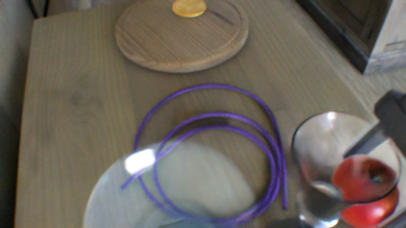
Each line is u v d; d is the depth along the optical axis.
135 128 0.405
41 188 0.353
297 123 0.405
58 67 0.485
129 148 0.386
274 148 0.376
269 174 0.360
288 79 0.456
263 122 0.407
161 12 0.540
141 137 0.396
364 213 0.281
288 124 0.404
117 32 0.507
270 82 0.453
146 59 0.462
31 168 0.370
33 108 0.432
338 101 0.427
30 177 0.363
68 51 0.509
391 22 1.506
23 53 0.664
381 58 1.661
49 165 0.373
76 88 0.454
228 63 0.480
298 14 2.101
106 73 0.472
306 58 0.485
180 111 0.422
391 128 0.273
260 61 0.482
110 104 0.433
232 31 0.501
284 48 0.501
